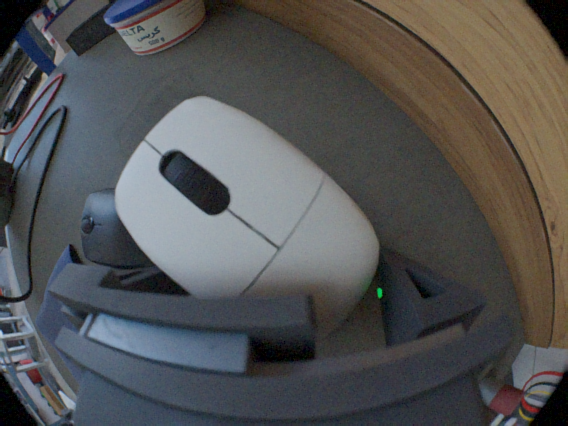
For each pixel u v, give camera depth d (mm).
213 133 63
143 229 61
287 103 162
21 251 136
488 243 149
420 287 74
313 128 159
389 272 82
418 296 64
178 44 174
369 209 151
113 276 51
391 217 151
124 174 61
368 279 85
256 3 165
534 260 99
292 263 65
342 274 72
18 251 135
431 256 147
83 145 157
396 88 149
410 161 157
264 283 64
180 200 59
